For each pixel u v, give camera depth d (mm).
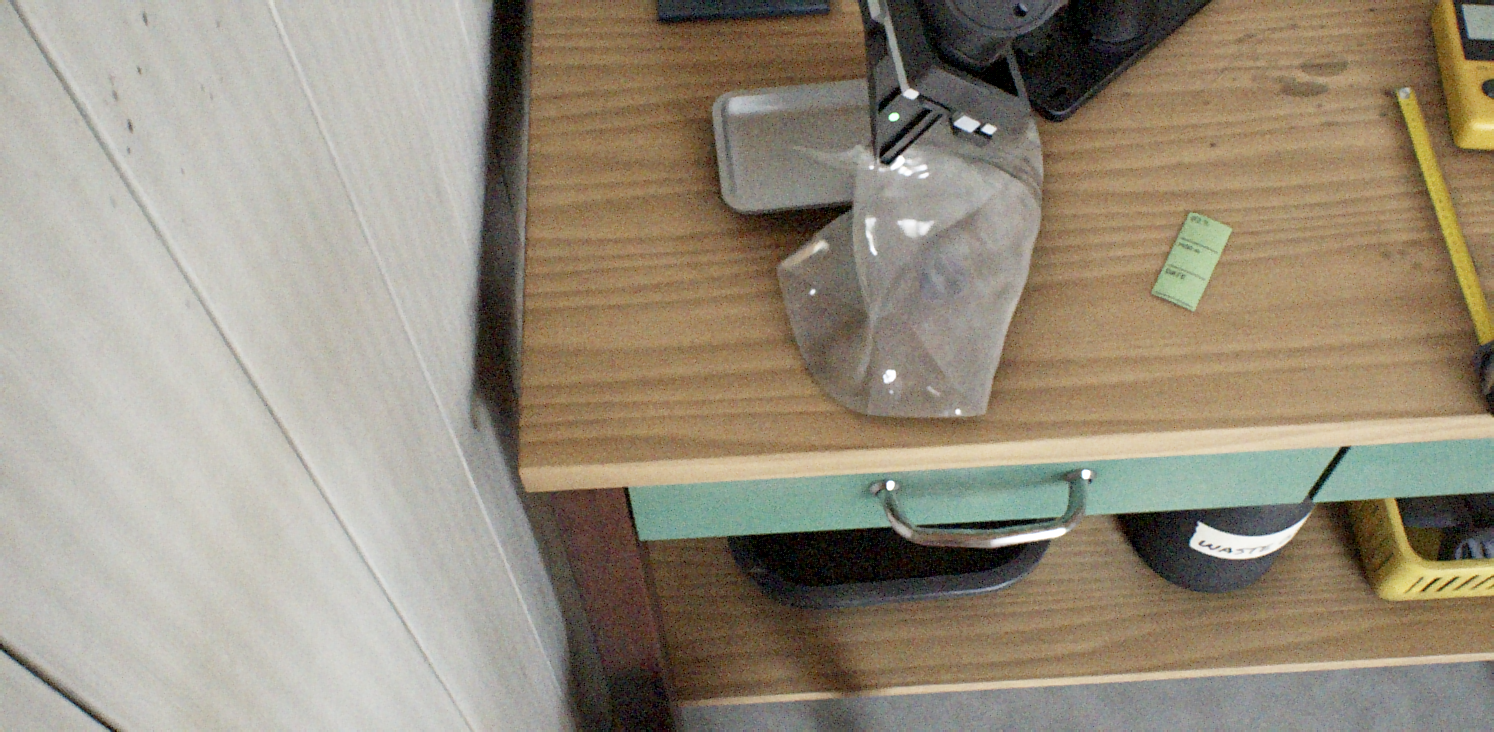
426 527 758
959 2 673
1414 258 927
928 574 1504
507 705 974
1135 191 958
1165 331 904
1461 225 939
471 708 851
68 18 374
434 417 792
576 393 889
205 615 446
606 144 985
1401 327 902
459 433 856
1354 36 1021
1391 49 1014
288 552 529
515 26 1191
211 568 453
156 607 409
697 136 987
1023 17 663
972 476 960
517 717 1012
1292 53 1014
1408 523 1481
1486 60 968
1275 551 1419
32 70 353
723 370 896
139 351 407
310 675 547
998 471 956
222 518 464
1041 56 1002
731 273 931
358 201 653
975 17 673
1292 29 1025
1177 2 1025
